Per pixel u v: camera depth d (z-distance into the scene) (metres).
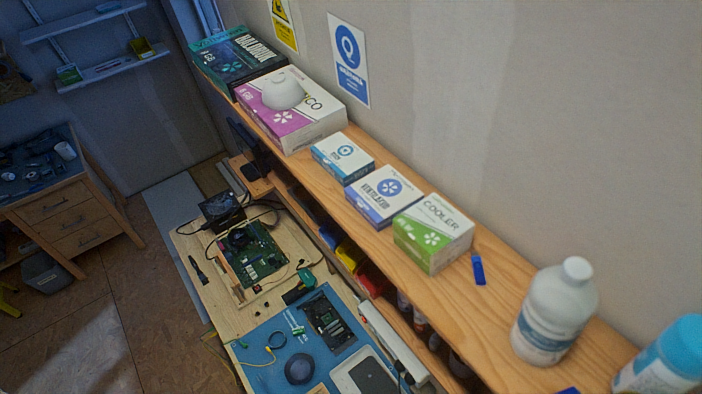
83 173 2.424
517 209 0.741
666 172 0.482
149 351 2.469
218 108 2.928
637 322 0.636
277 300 1.598
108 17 2.447
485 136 0.715
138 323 2.605
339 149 1.009
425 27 0.704
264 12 1.285
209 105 3.215
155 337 2.527
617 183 0.544
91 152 3.029
